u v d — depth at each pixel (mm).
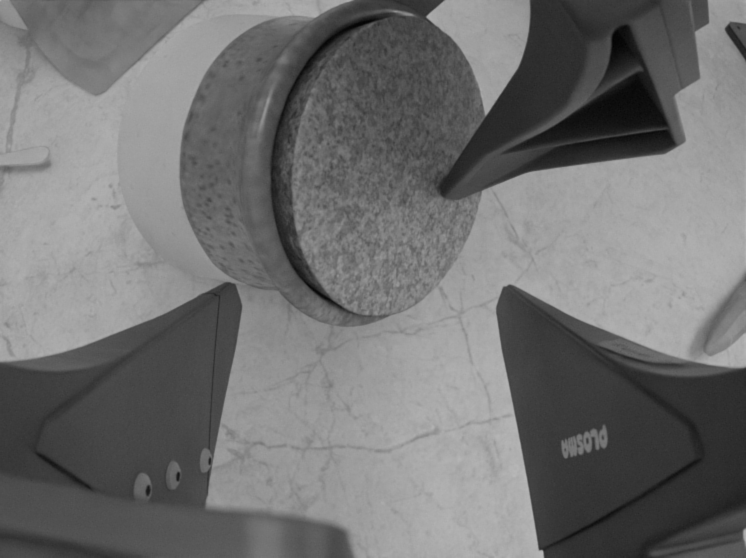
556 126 139
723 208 379
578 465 92
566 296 327
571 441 95
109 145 324
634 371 74
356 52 134
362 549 256
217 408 126
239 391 279
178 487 99
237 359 285
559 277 331
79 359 73
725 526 57
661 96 95
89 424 65
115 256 297
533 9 86
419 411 288
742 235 372
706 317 337
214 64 153
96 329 279
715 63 456
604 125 131
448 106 171
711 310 340
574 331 98
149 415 86
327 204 140
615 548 76
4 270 281
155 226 181
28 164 297
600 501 81
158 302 291
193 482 108
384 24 139
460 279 321
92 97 337
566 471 97
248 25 166
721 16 499
